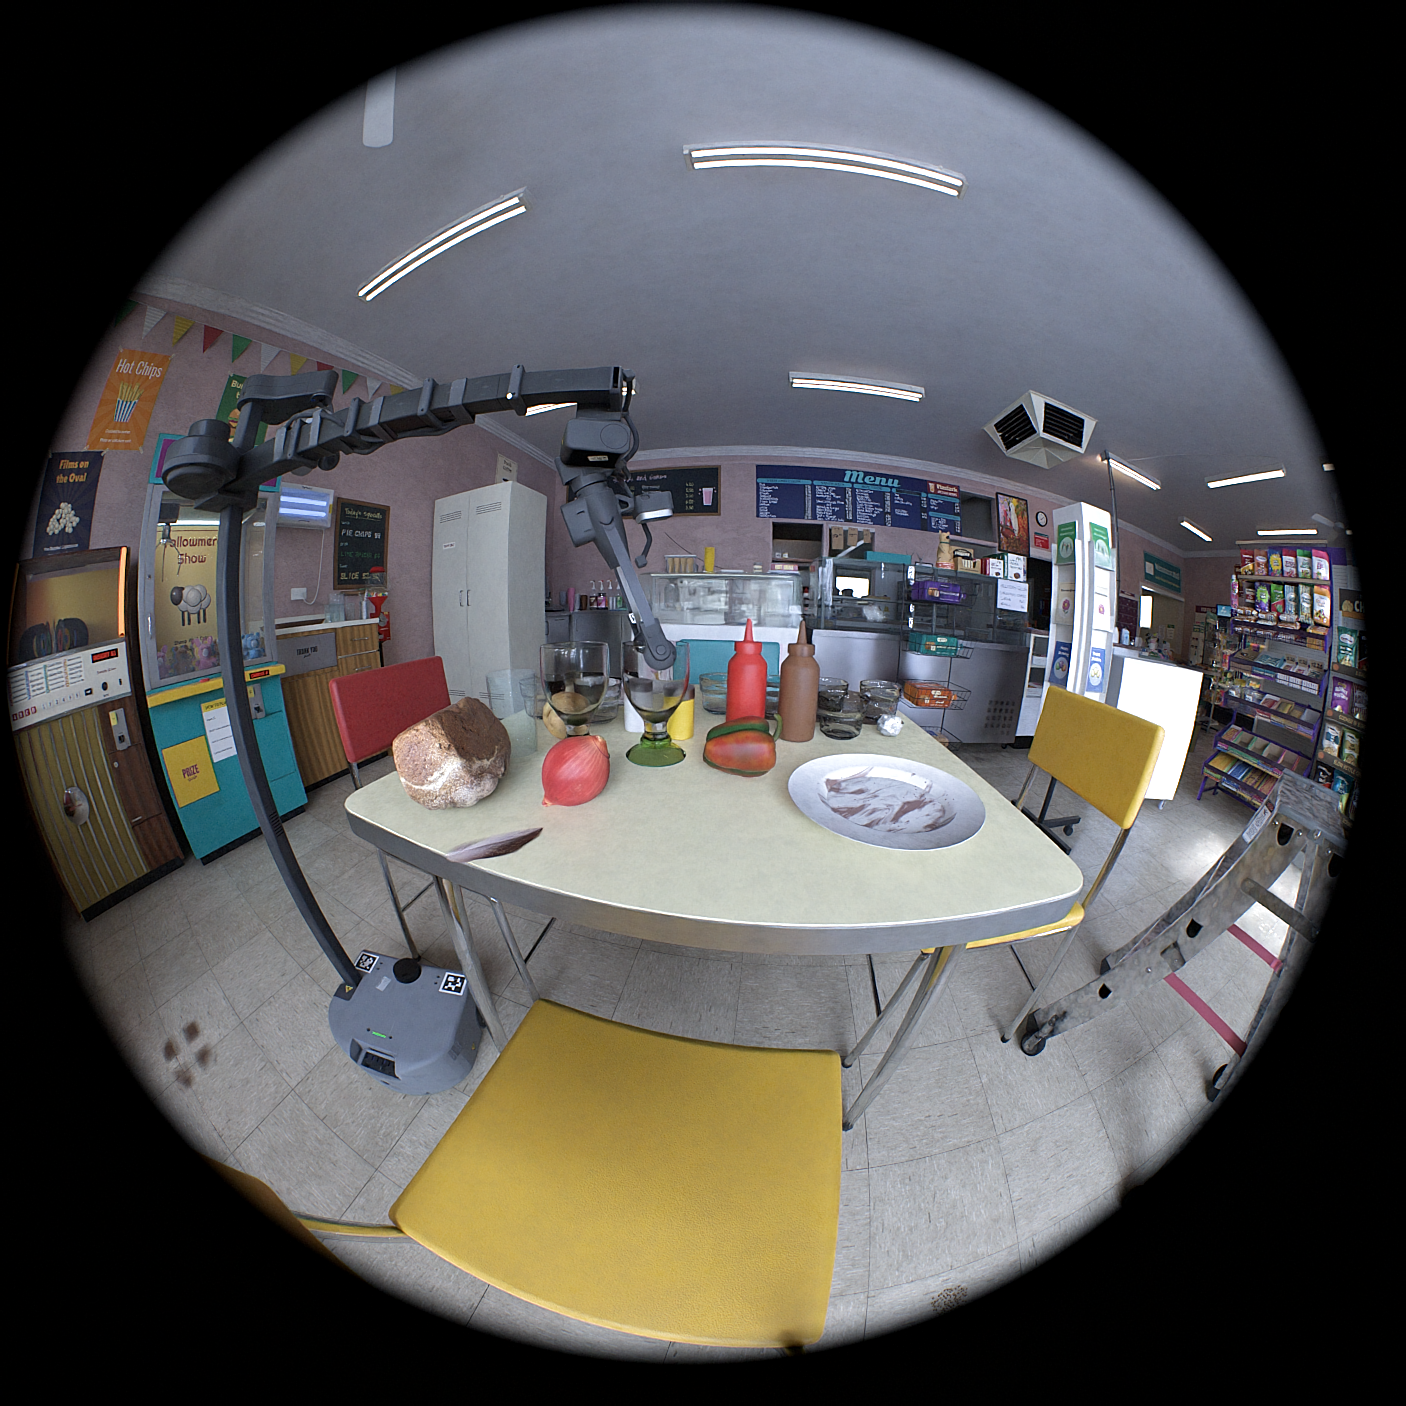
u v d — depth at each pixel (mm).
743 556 4627
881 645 2367
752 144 433
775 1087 244
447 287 1172
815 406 3056
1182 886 483
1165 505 1965
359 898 874
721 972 846
